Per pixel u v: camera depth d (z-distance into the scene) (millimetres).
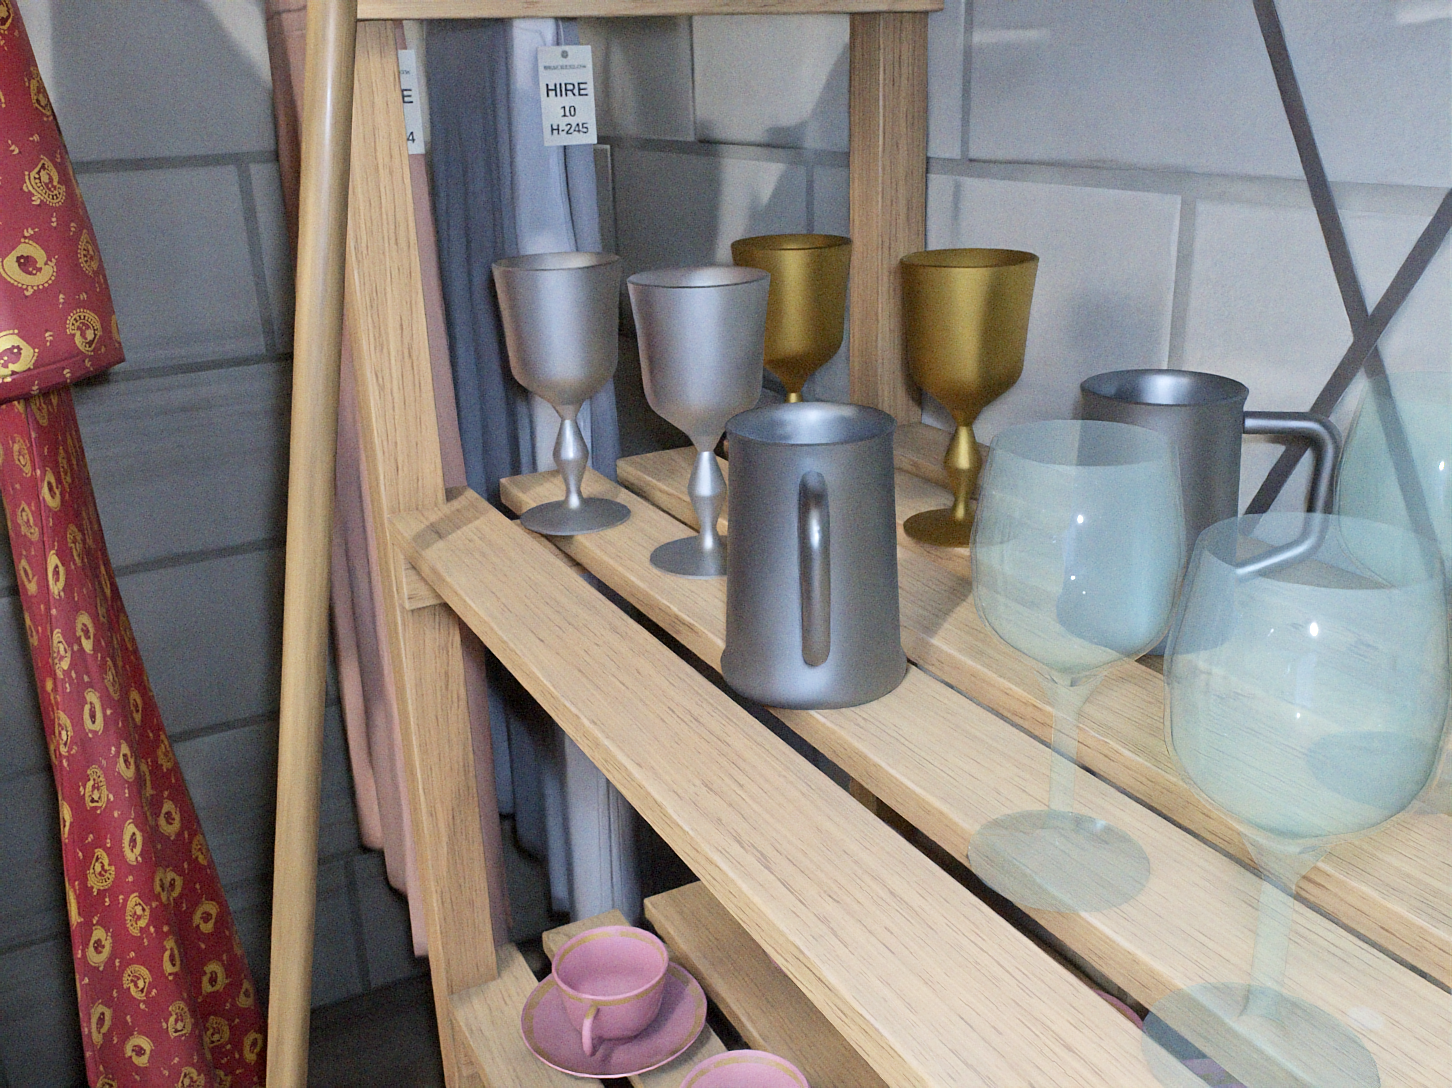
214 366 1531
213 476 1564
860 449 585
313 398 721
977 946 447
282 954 810
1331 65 713
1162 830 510
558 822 1253
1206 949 441
